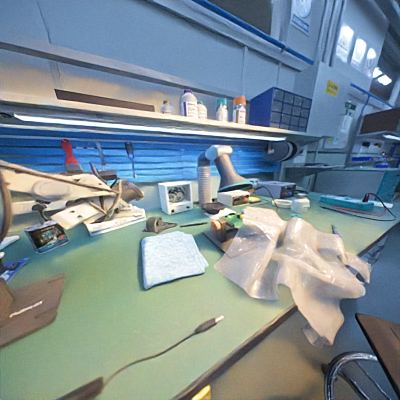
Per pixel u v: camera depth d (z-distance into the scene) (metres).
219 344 0.184
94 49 0.565
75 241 0.458
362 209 0.640
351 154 1.955
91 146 0.603
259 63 0.918
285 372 0.529
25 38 0.444
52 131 0.537
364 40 1.363
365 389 0.484
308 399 0.467
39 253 0.395
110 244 0.433
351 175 1.379
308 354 0.576
